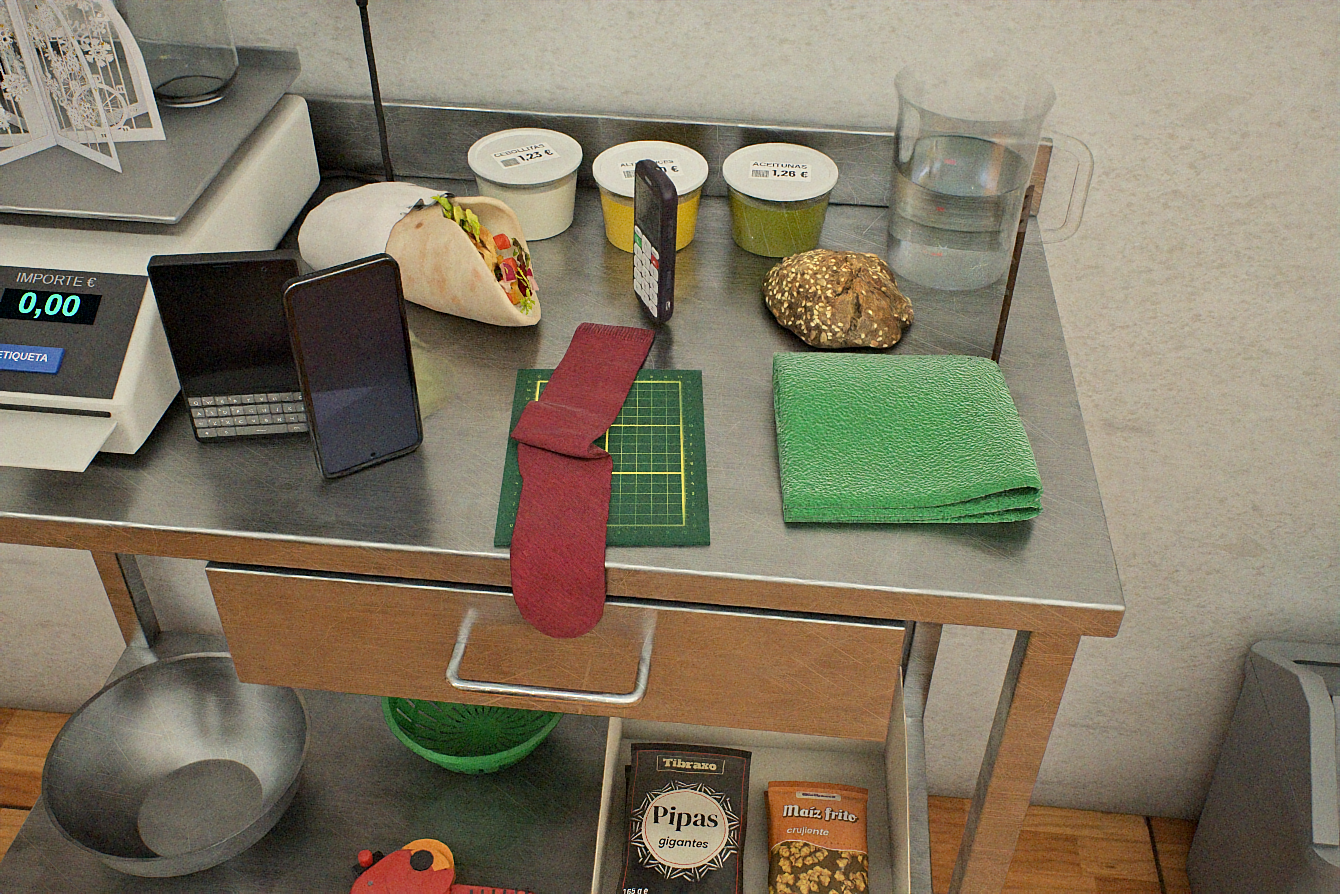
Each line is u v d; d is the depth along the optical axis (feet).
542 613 2.584
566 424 2.799
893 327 3.112
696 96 3.599
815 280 3.127
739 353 3.095
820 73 3.520
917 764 4.718
